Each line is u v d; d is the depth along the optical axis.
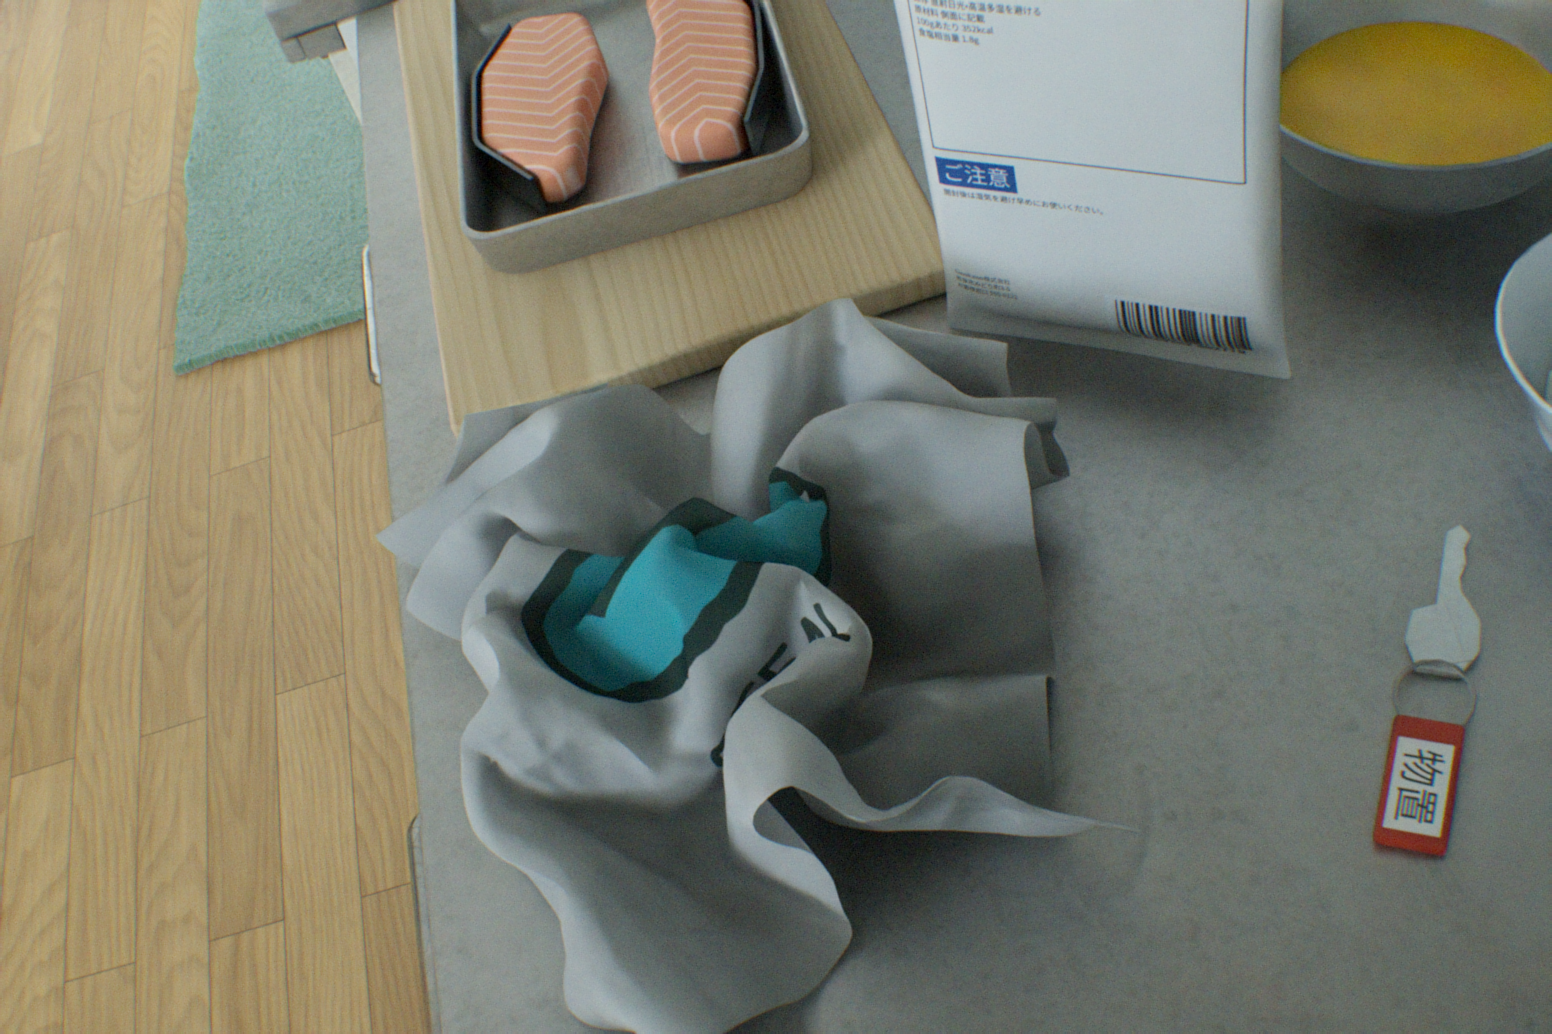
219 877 1.548
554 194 0.725
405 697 1.640
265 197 2.229
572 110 0.740
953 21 0.529
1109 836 0.508
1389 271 0.631
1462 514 0.554
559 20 0.791
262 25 2.537
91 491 1.939
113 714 1.707
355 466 1.865
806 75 0.762
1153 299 0.588
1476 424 0.576
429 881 0.549
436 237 0.743
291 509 1.843
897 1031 0.483
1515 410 0.576
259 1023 1.439
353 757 1.606
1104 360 0.633
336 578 1.762
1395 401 0.591
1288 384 0.606
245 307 2.080
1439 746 0.497
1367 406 0.592
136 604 1.802
